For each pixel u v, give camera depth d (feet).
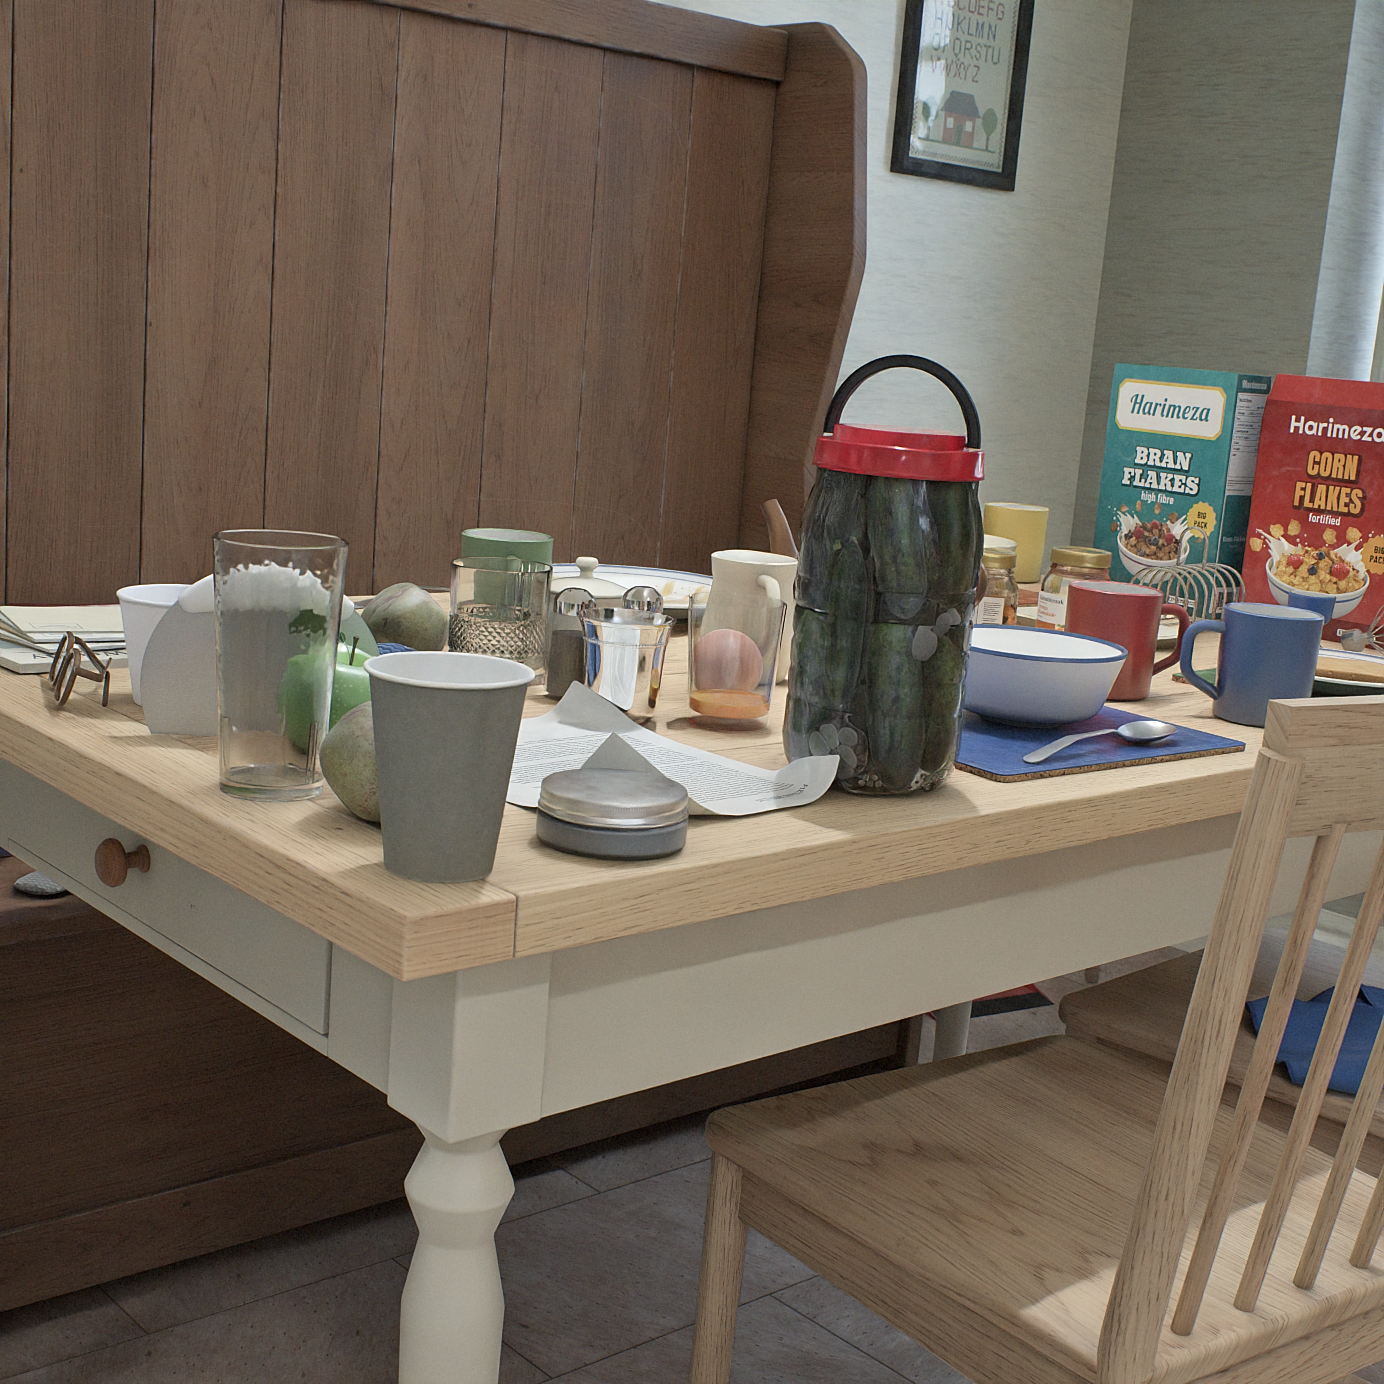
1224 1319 4.019
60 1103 6.262
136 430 7.426
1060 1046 5.525
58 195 7.039
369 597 6.286
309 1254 6.984
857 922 4.125
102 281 7.216
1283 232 10.645
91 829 4.565
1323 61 10.389
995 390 11.130
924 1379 6.478
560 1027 3.605
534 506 8.793
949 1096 5.095
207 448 7.642
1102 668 4.802
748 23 9.010
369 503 8.199
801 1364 6.510
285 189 7.645
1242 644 5.251
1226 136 10.869
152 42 7.164
